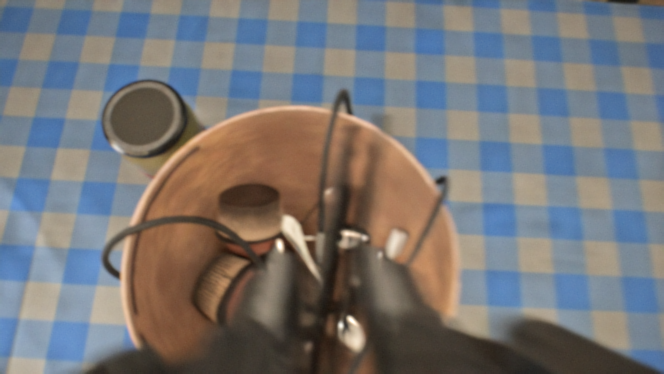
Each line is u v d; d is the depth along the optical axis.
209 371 0.068
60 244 0.474
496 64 0.551
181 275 0.385
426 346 0.071
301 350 0.094
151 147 0.359
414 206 0.368
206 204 0.400
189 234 0.393
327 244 0.109
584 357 0.065
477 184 0.505
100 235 0.478
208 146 0.340
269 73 0.539
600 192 0.506
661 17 0.578
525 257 0.482
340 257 0.127
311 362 0.132
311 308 0.097
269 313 0.086
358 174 0.409
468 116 0.529
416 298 0.096
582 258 0.484
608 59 0.557
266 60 0.544
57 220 0.481
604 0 0.726
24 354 0.441
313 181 0.429
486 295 0.470
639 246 0.489
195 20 0.558
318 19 0.563
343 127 0.347
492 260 0.481
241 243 0.356
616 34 0.568
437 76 0.544
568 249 0.486
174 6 0.563
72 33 0.549
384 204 0.409
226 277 0.358
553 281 0.476
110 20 0.555
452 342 0.071
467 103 0.534
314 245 0.460
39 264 0.467
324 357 0.120
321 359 0.119
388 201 0.404
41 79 0.529
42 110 0.518
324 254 0.102
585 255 0.485
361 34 0.558
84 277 0.465
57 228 0.479
